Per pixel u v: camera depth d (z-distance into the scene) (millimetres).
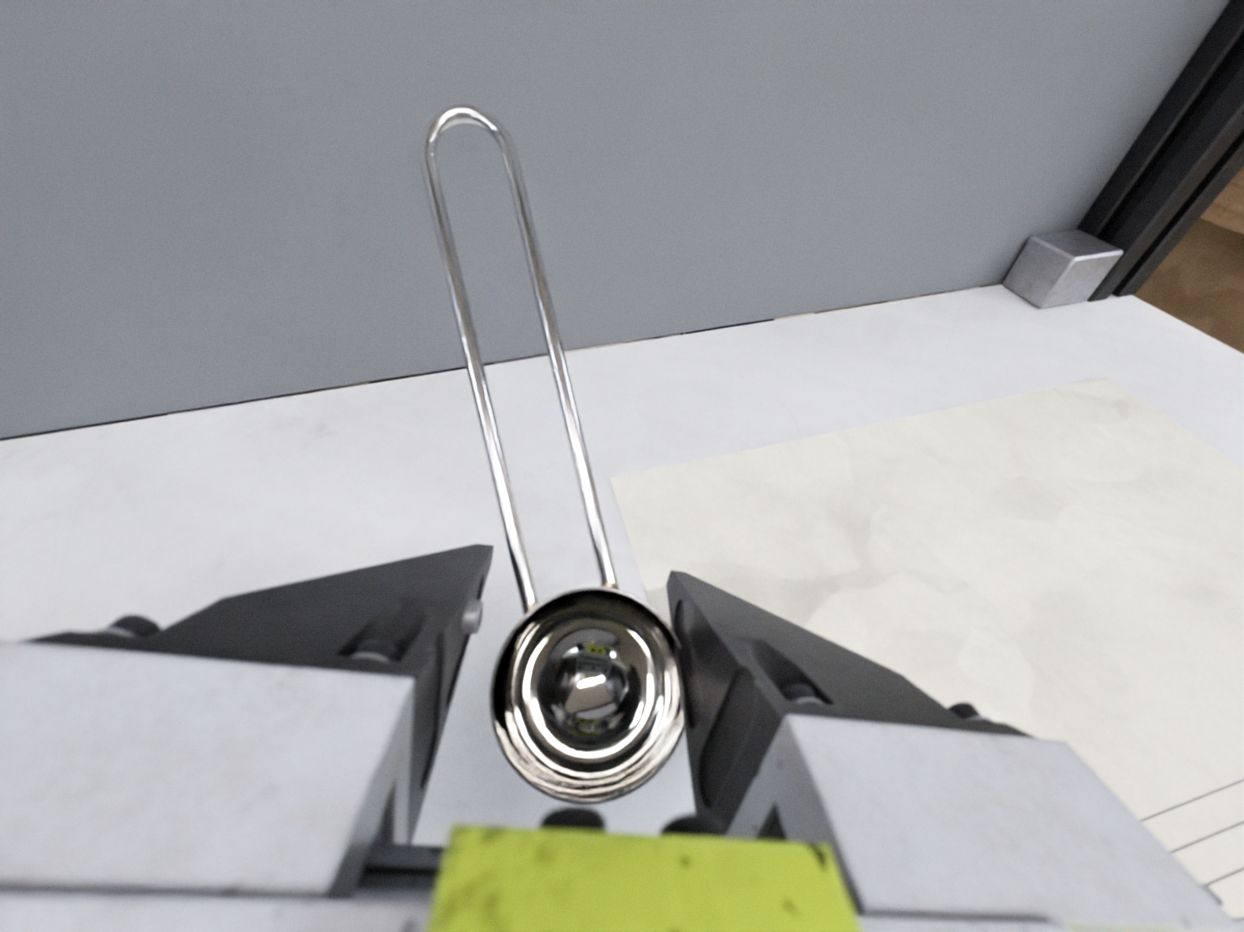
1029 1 227
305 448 246
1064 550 204
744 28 206
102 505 222
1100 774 150
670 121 224
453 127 205
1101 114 279
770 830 62
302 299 239
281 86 183
